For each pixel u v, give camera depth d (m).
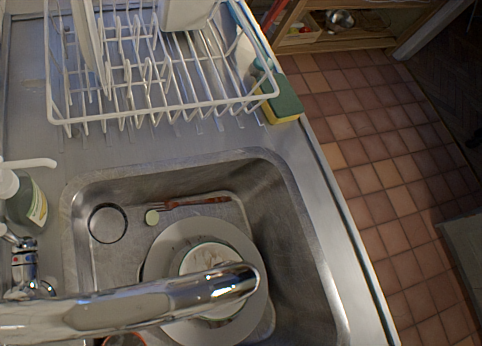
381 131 1.579
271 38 1.591
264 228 0.560
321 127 1.580
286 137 0.535
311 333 0.426
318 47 1.724
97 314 0.129
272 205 0.532
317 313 0.422
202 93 0.577
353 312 0.391
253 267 0.173
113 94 0.549
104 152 0.511
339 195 0.475
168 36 0.646
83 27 0.388
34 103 0.555
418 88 1.751
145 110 0.439
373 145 1.532
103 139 0.523
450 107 1.686
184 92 0.577
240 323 0.508
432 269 1.204
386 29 1.850
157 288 0.138
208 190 0.639
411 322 1.095
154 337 0.511
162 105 0.561
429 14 1.536
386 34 1.824
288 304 0.493
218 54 0.628
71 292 0.402
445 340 1.045
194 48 0.634
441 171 1.459
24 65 0.599
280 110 0.525
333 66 1.806
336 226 0.455
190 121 0.546
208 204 0.636
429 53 1.924
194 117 0.547
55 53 0.613
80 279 0.434
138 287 0.140
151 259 0.561
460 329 1.062
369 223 1.320
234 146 0.523
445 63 1.884
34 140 0.518
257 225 0.584
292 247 0.481
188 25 0.615
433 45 1.971
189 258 0.553
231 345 0.487
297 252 0.468
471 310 1.099
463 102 1.712
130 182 0.515
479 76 1.843
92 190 0.513
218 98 0.572
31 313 0.134
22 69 0.594
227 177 0.586
